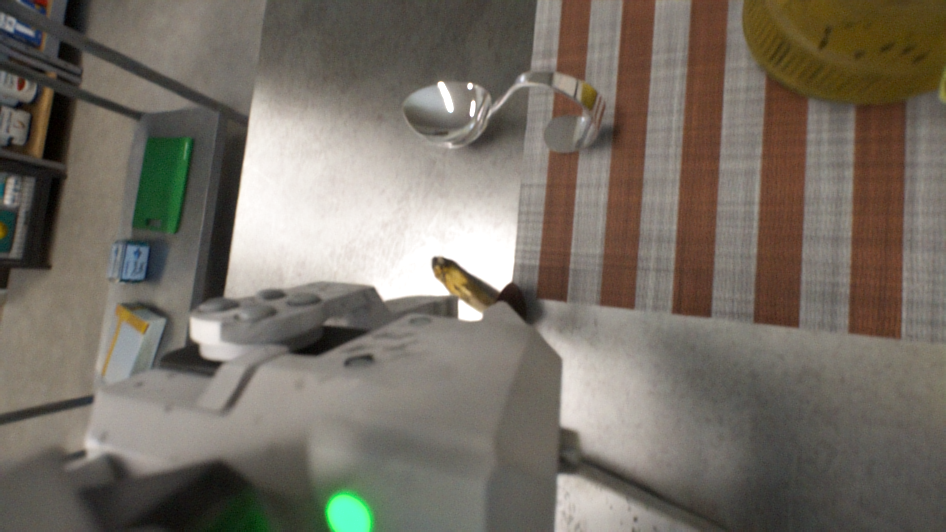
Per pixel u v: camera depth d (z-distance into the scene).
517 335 0.061
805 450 0.141
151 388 0.050
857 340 0.139
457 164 0.206
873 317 0.136
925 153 0.136
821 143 0.147
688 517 0.147
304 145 0.248
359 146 0.231
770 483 0.144
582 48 0.185
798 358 0.145
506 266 0.190
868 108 0.143
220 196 1.603
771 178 0.152
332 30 0.249
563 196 0.181
